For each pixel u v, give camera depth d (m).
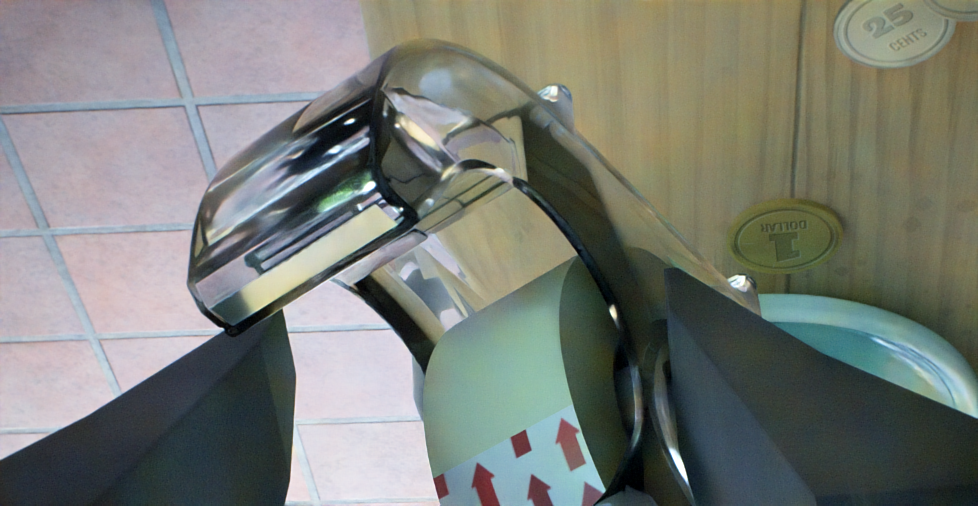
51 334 1.861
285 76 1.563
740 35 0.435
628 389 0.235
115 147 1.637
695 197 0.482
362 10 0.434
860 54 0.438
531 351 0.226
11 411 1.973
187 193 1.685
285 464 0.223
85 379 1.924
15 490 0.175
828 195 0.481
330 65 1.551
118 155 1.645
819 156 0.469
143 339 1.866
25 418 1.983
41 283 1.795
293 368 0.232
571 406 0.220
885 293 0.514
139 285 1.795
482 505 0.224
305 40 1.529
